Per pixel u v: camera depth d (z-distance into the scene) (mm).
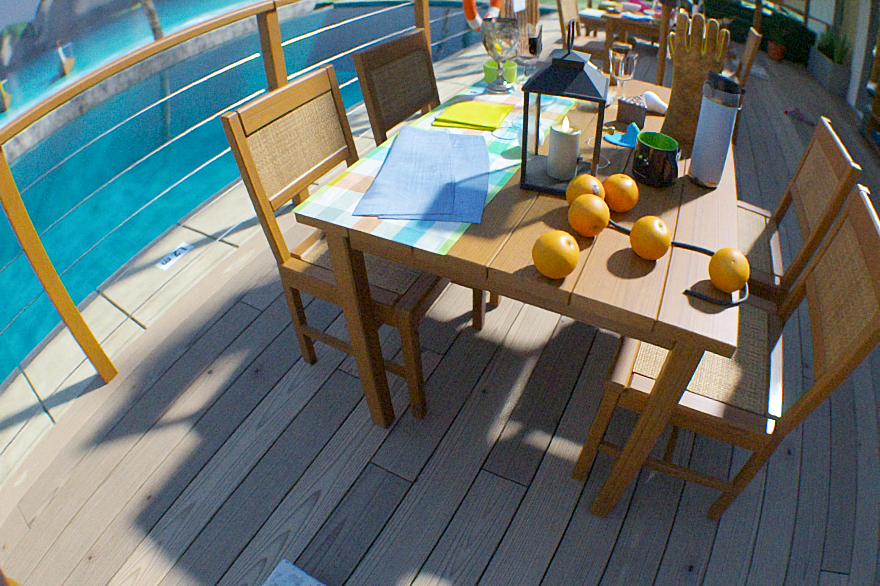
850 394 1273
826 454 1122
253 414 1428
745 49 2612
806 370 1395
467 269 762
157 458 1285
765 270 1156
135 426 1372
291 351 1626
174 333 1707
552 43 4864
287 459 1308
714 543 1008
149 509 1144
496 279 745
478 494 1214
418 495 1220
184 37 1357
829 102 4256
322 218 861
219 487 1226
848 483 1016
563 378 1491
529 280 713
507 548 1089
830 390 654
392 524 1156
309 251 1296
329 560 1075
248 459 1303
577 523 1123
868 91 3139
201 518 1143
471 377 1517
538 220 827
